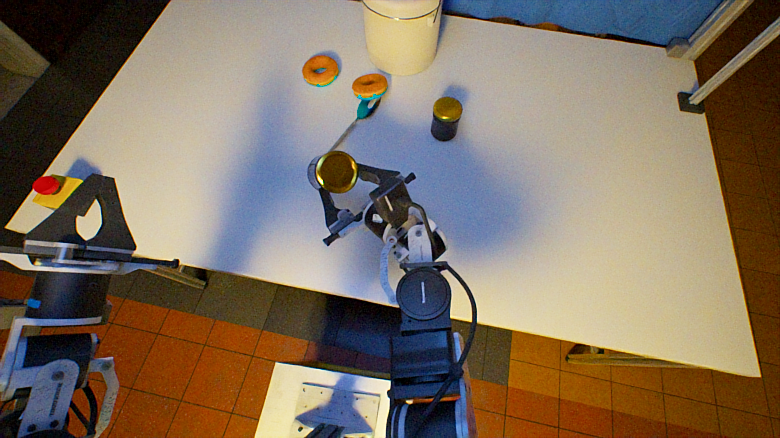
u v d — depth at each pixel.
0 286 1.345
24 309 0.338
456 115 0.733
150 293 1.349
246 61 0.904
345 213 0.470
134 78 0.870
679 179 0.789
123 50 1.875
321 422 0.772
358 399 0.793
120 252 0.361
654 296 0.676
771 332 1.349
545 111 0.861
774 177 1.647
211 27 0.952
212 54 0.911
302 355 1.271
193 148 0.789
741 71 1.931
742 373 0.624
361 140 0.810
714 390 1.259
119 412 1.182
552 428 1.196
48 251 0.319
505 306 0.661
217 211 0.726
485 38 0.963
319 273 0.678
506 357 1.287
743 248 1.492
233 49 0.920
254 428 1.173
